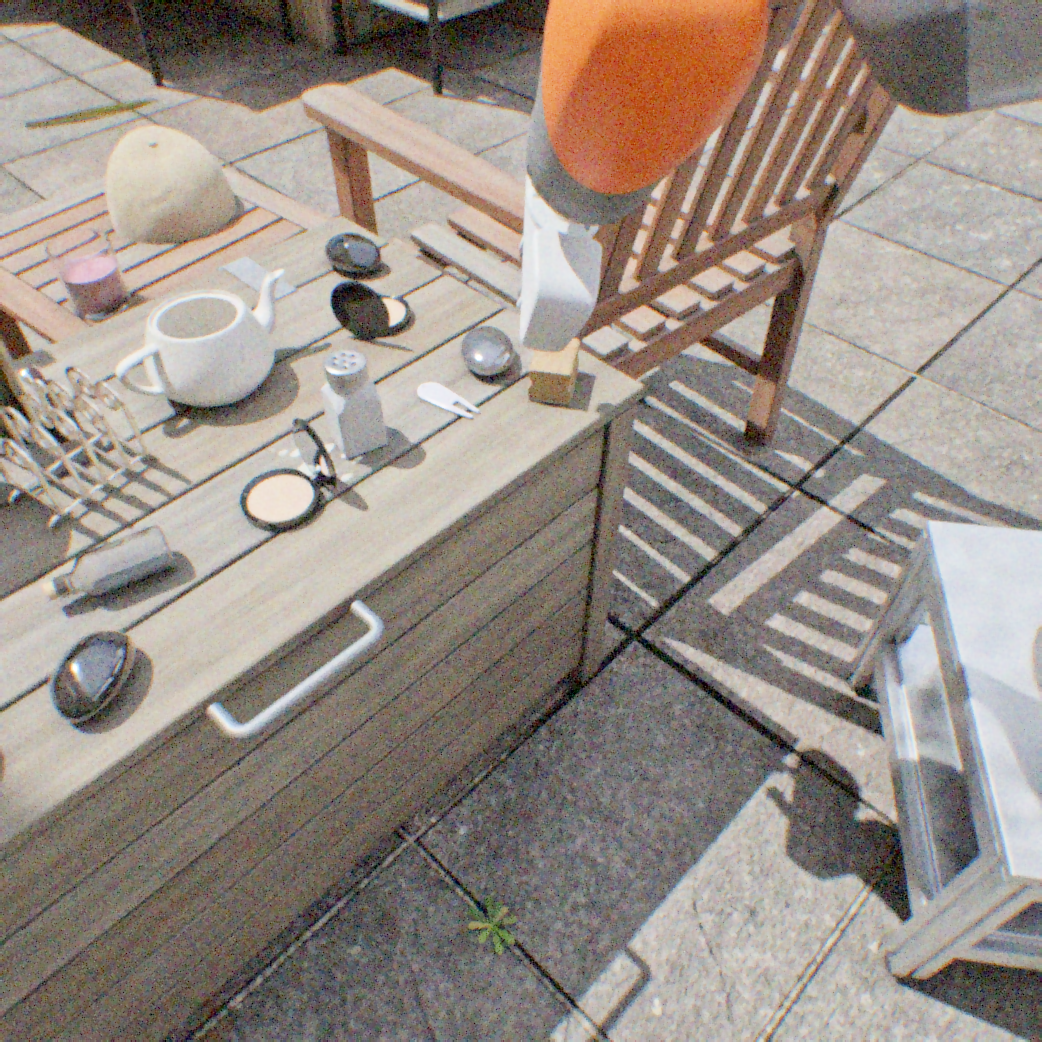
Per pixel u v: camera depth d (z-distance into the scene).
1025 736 0.846
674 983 1.014
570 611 1.105
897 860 1.109
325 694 0.788
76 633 0.689
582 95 0.497
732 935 1.049
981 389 1.747
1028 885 0.773
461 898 1.083
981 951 0.910
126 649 0.647
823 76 0.985
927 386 1.753
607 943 1.043
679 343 1.252
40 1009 0.724
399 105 2.688
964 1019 0.987
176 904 0.791
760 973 1.021
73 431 0.727
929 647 1.149
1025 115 2.624
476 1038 0.976
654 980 1.016
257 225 1.320
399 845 1.133
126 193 1.253
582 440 0.864
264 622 0.696
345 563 0.737
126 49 3.012
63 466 0.819
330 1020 0.989
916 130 2.557
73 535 0.760
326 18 2.933
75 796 0.603
